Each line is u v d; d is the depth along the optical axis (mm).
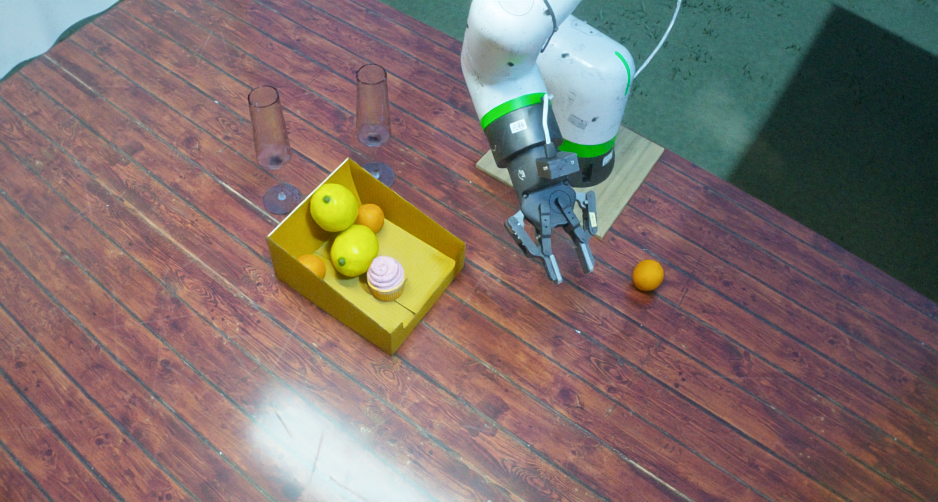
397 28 1563
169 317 1106
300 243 1153
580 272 1206
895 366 1129
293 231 1132
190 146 1323
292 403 1037
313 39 1526
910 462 1027
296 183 1284
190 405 1022
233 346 1085
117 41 1499
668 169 1360
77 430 983
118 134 1333
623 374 1098
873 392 1098
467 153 1351
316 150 1334
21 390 1011
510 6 844
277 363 1073
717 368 1112
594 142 1232
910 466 1023
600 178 1304
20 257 1152
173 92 1409
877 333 1166
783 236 1281
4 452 951
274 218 1234
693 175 1355
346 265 1108
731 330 1155
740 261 1240
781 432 1051
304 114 1388
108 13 1558
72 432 981
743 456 1026
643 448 1027
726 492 992
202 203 1245
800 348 1141
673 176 1350
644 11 3120
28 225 1193
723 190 1338
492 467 999
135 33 1517
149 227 1207
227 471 969
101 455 965
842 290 1216
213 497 945
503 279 1189
